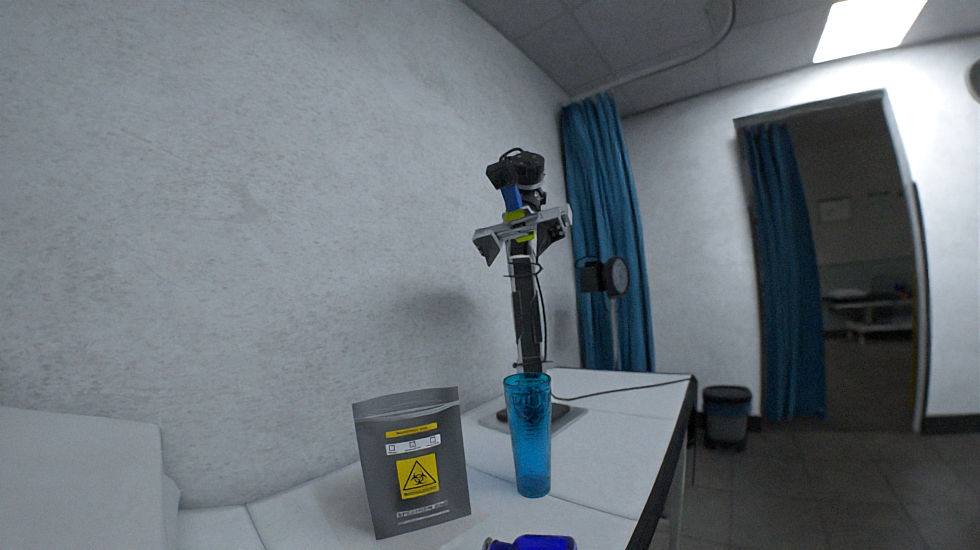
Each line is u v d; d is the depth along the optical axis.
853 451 1.108
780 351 1.536
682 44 1.332
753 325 1.668
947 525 0.460
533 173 0.535
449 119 0.983
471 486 0.514
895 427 1.118
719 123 1.733
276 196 0.569
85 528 0.121
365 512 0.443
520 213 0.530
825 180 3.082
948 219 0.886
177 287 0.424
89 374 0.307
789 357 1.522
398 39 0.834
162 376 0.391
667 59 1.467
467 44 1.098
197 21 0.428
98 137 0.324
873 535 0.625
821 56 1.204
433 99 0.933
